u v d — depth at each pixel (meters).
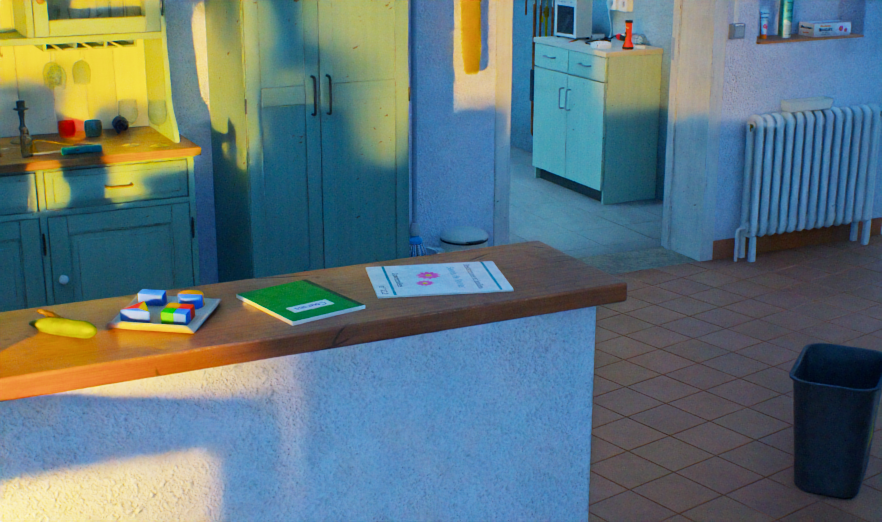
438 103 5.538
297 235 4.890
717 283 6.019
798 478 3.976
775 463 4.174
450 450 2.754
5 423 2.326
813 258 6.407
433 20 5.427
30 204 4.436
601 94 7.297
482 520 2.838
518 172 8.288
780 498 3.939
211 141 5.135
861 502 3.913
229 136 4.903
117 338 2.446
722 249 6.402
